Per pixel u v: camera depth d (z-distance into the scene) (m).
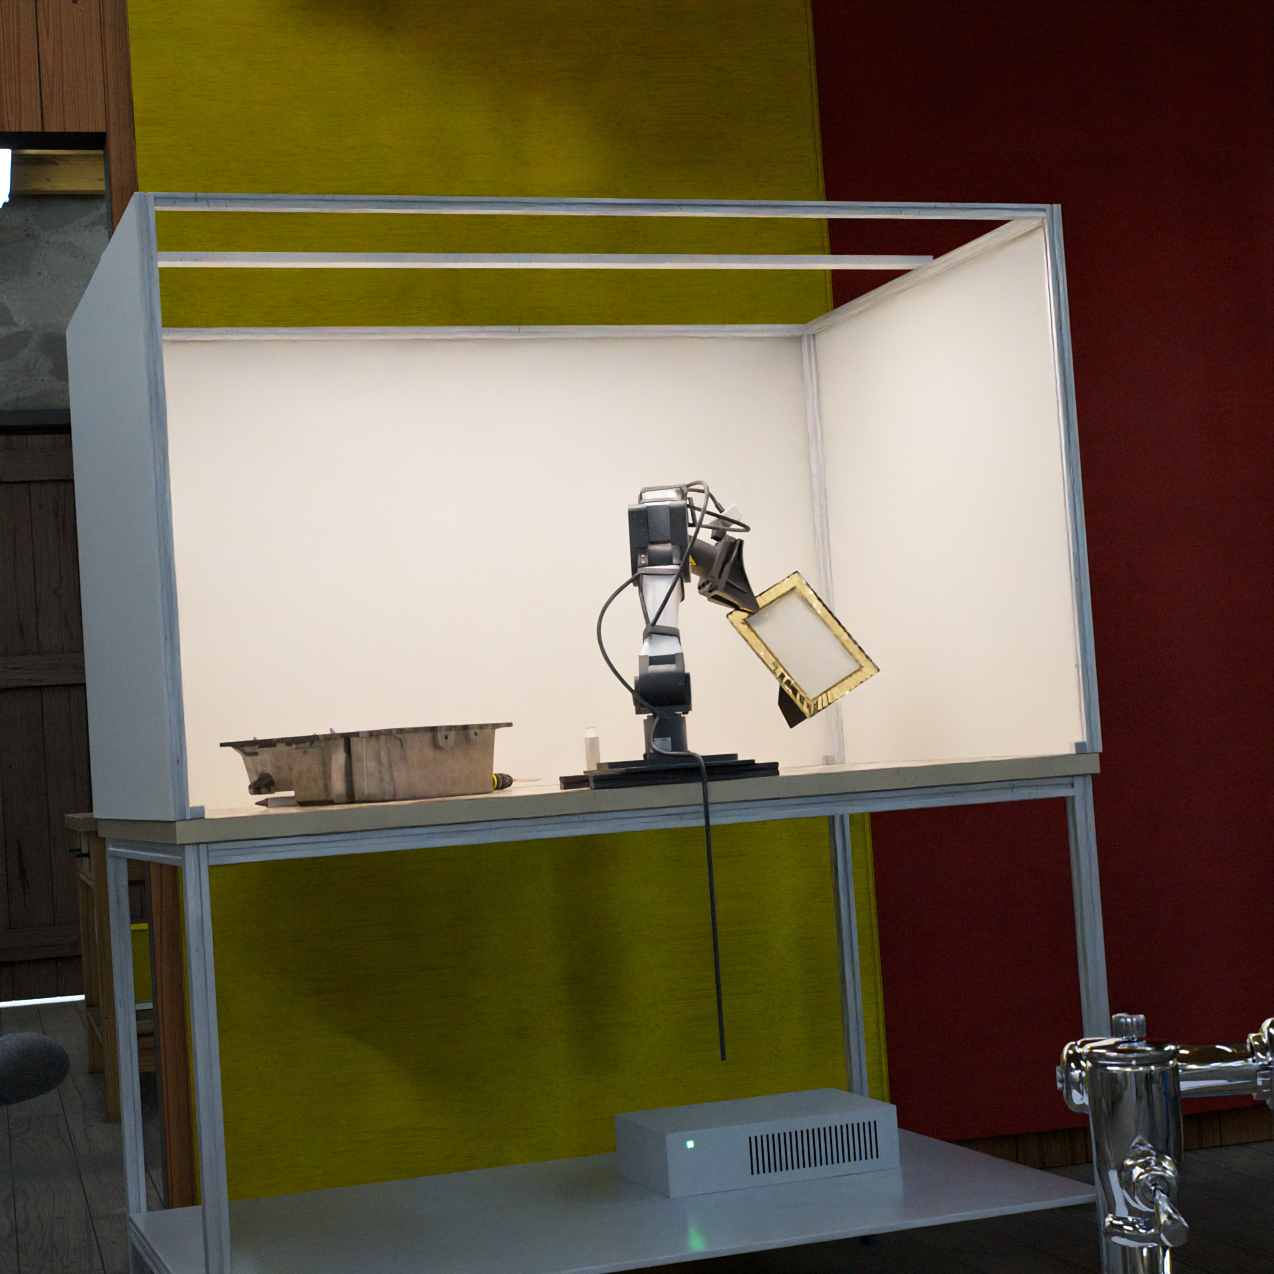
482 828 3.242
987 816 4.953
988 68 5.061
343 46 4.681
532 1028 4.658
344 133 4.674
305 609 4.141
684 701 3.430
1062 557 3.629
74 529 10.829
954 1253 4.258
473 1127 4.610
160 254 3.563
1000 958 4.940
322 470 4.167
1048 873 4.981
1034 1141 5.006
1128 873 5.022
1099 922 3.546
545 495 4.300
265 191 4.626
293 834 3.146
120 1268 4.637
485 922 4.642
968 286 3.877
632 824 3.313
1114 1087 1.510
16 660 10.704
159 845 3.336
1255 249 5.184
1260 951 5.118
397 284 4.673
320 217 4.651
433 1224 3.667
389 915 4.598
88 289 3.687
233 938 4.516
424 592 4.214
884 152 4.987
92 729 3.947
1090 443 5.064
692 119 4.869
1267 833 5.131
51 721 10.748
